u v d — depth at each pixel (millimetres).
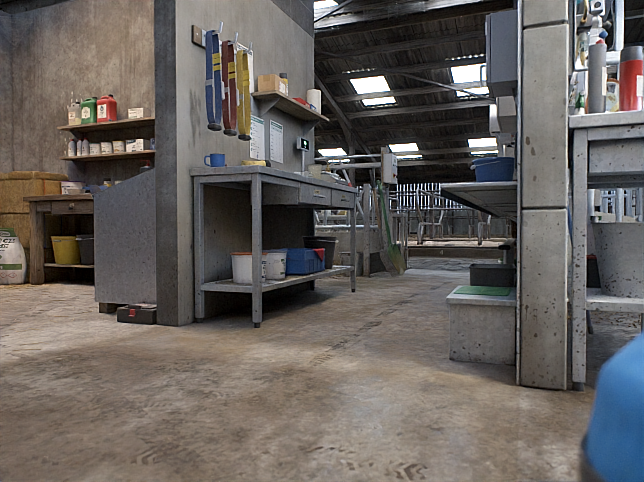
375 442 1267
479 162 2693
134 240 3129
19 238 5135
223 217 3192
